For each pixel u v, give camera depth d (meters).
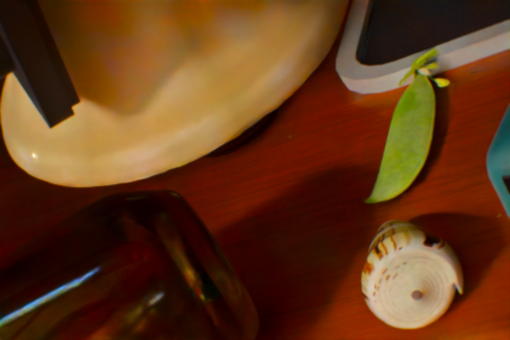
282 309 0.373
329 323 0.352
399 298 0.313
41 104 0.169
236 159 0.492
